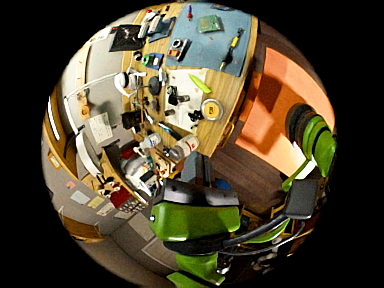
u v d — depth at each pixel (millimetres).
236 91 170
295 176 137
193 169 105
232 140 1042
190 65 186
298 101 121
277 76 135
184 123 313
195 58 166
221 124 239
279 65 100
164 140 439
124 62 256
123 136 593
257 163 959
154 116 393
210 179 103
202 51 144
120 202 534
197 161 113
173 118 331
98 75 195
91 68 124
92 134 351
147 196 1533
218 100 209
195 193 75
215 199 80
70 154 178
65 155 124
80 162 306
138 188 1101
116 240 739
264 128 266
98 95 273
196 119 269
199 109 253
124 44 121
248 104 721
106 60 167
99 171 164
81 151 113
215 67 159
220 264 85
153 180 791
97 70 167
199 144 323
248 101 705
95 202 478
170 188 67
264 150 301
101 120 372
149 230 1229
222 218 67
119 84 243
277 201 915
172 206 58
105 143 471
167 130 349
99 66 159
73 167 175
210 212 67
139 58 242
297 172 134
